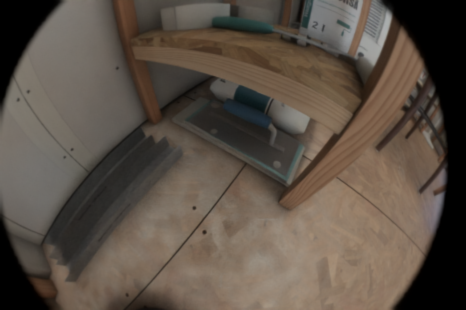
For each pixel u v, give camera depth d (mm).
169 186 324
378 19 142
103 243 240
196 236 270
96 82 231
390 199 292
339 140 131
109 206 286
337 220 279
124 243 249
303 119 353
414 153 427
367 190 316
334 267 220
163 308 183
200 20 189
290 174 332
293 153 347
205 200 310
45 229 201
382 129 86
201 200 310
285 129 386
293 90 136
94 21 133
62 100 177
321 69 116
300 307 181
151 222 279
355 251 230
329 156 153
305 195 231
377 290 145
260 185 330
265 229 279
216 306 195
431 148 522
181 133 407
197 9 170
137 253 241
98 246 228
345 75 123
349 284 186
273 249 256
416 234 187
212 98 496
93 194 264
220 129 381
